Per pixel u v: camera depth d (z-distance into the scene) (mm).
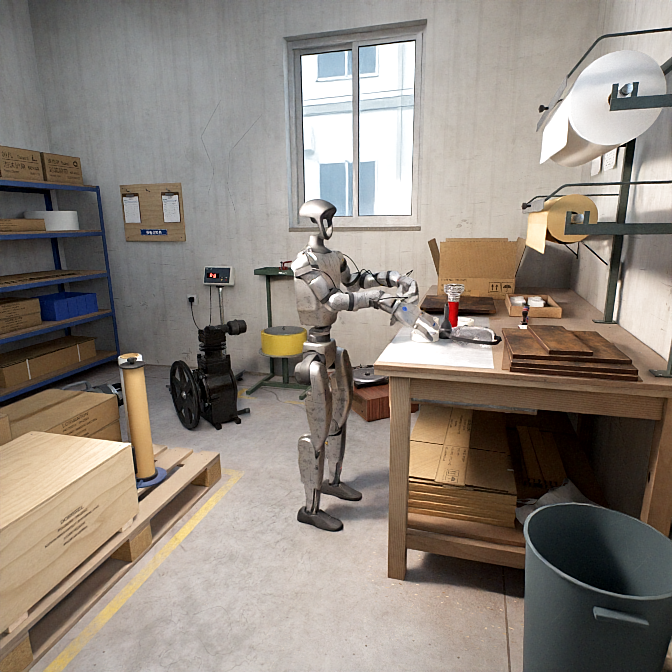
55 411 2220
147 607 1590
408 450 1593
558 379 1364
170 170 3824
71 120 3971
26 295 3967
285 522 2031
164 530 1960
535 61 2955
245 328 3073
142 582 1701
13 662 1318
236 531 1976
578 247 2921
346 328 3715
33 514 1380
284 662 1385
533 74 2974
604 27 2640
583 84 1333
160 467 2209
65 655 1416
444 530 1651
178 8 3502
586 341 1566
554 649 1145
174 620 1537
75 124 3970
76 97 3908
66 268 4339
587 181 2839
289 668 1366
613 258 1998
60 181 3696
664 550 1196
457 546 1617
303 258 1718
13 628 1336
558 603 1107
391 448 1585
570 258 3156
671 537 1427
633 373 1320
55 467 1605
